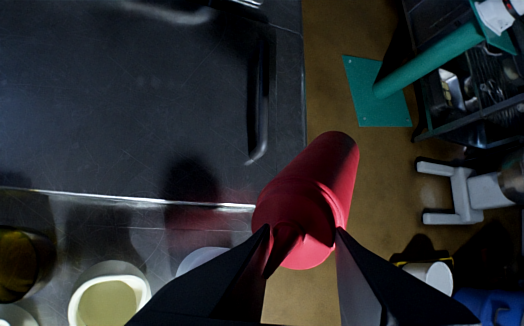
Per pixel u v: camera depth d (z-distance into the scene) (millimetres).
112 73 357
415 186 1889
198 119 390
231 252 100
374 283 76
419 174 1936
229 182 386
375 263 90
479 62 1640
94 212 341
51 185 299
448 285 1403
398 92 2042
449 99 1938
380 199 1729
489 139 2501
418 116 2092
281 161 467
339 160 193
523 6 1024
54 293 300
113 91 352
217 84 415
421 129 2068
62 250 315
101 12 369
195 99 396
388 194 1767
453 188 1974
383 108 1926
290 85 513
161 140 363
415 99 2130
